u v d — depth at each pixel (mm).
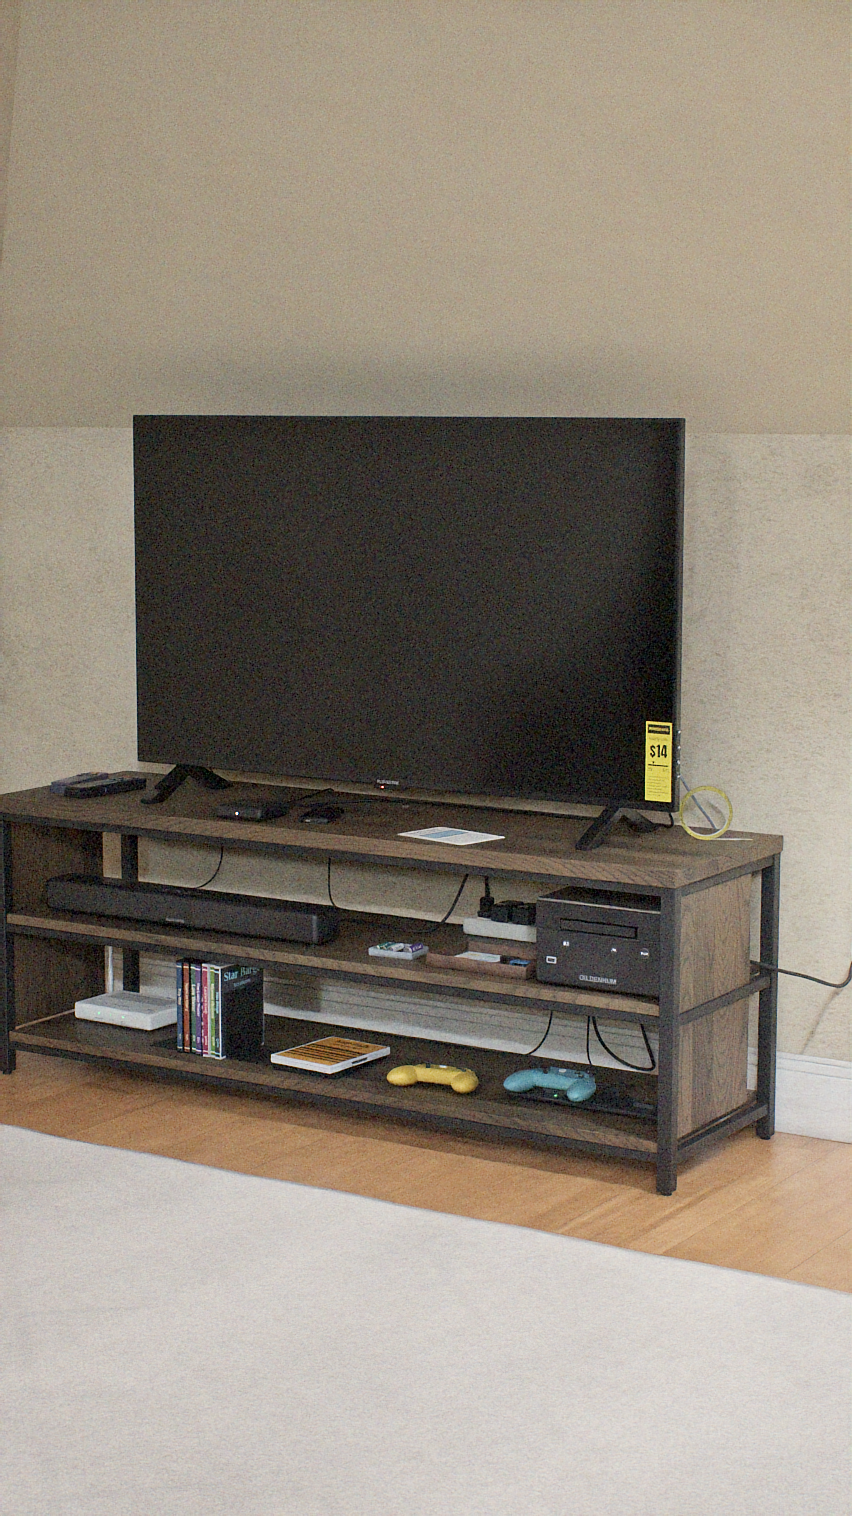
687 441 4438
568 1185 4175
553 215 4061
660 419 4180
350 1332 3500
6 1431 3162
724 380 4271
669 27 3617
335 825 4464
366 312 4464
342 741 4589
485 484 4369
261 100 4071
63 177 4437
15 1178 4188
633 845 4269
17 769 5343
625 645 4262
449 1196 4116
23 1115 4577
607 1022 4657
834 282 3961
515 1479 3024
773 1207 4063
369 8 3801
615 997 4140
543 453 4302
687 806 4520
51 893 4814
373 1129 4493
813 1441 3136
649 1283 3691
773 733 4415
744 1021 4322
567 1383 3319
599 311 4230
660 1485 3008
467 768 4455
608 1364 3385
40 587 5253
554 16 3679
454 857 4251
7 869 4802
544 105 3848
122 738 5184
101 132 4290
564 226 4074
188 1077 4618
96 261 4622
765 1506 2952
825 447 4303
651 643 4236
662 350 4260
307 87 4004
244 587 4664
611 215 4011
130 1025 4844
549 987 4210
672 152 3837
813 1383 3321
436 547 4436
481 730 4431
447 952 4414
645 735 4262
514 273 4223
